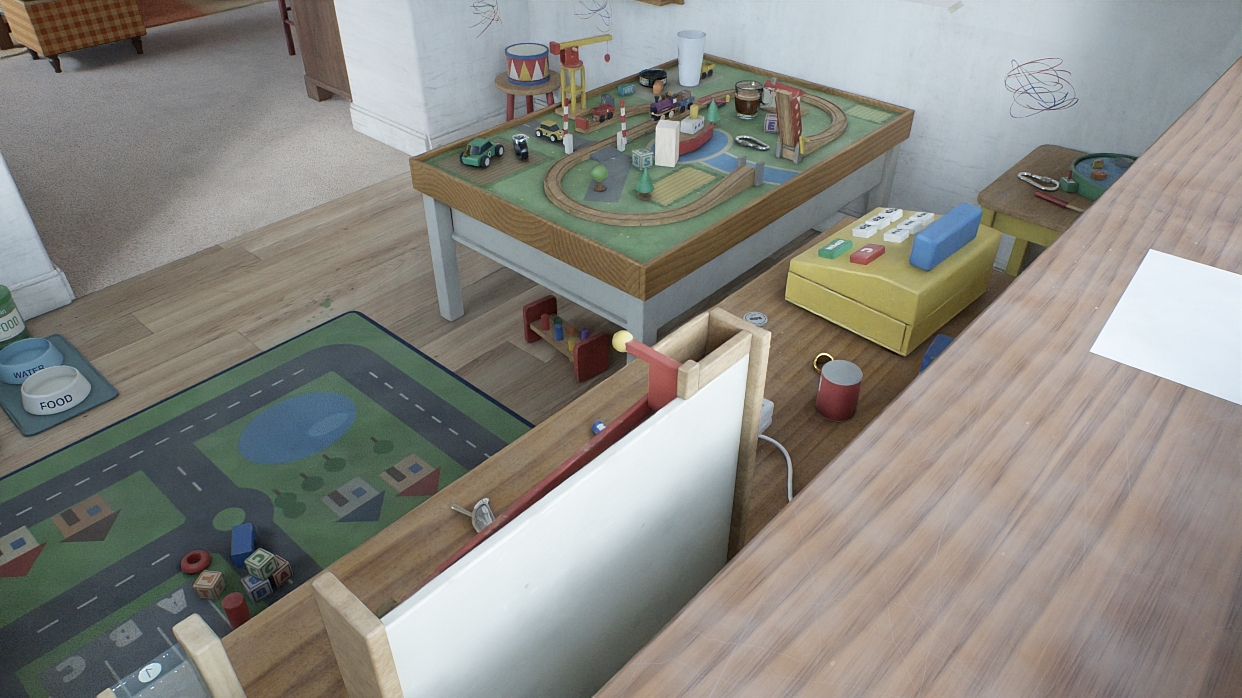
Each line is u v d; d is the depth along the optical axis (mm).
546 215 1970
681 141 2227
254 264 2697
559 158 2223
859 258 1045
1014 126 2317
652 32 3007
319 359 2295
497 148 2208
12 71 4127
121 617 1639
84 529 1814
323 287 2592
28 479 1931
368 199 3062
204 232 2861
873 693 380
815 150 2273
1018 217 1938
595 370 2240
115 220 2925
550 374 2256
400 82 3215
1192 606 418
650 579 570
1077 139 2224
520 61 3151
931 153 2511
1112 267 675
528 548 440
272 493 1901
